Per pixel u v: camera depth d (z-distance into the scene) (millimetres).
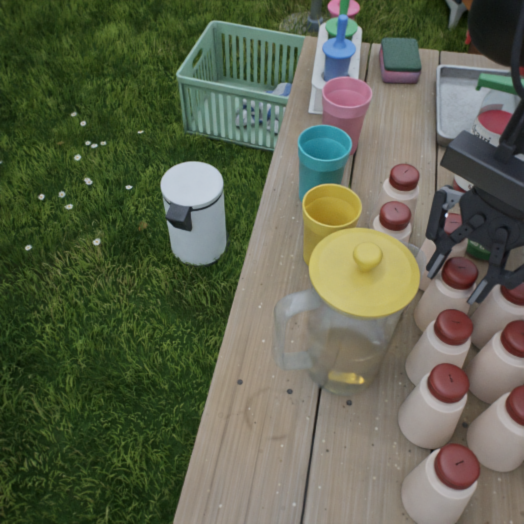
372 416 670
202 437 653
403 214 713
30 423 1451
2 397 1504
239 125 2023
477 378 670
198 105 2188
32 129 2106
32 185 1969
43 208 1890
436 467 535
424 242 748
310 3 2658
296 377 698
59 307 1631
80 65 2381
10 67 2360
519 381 643
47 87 2288
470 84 1052
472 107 1012
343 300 536
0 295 1696
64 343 1601
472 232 626
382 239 581
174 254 1777
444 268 668
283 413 671
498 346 631
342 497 615
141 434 1447
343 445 649
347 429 660
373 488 621
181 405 1482
